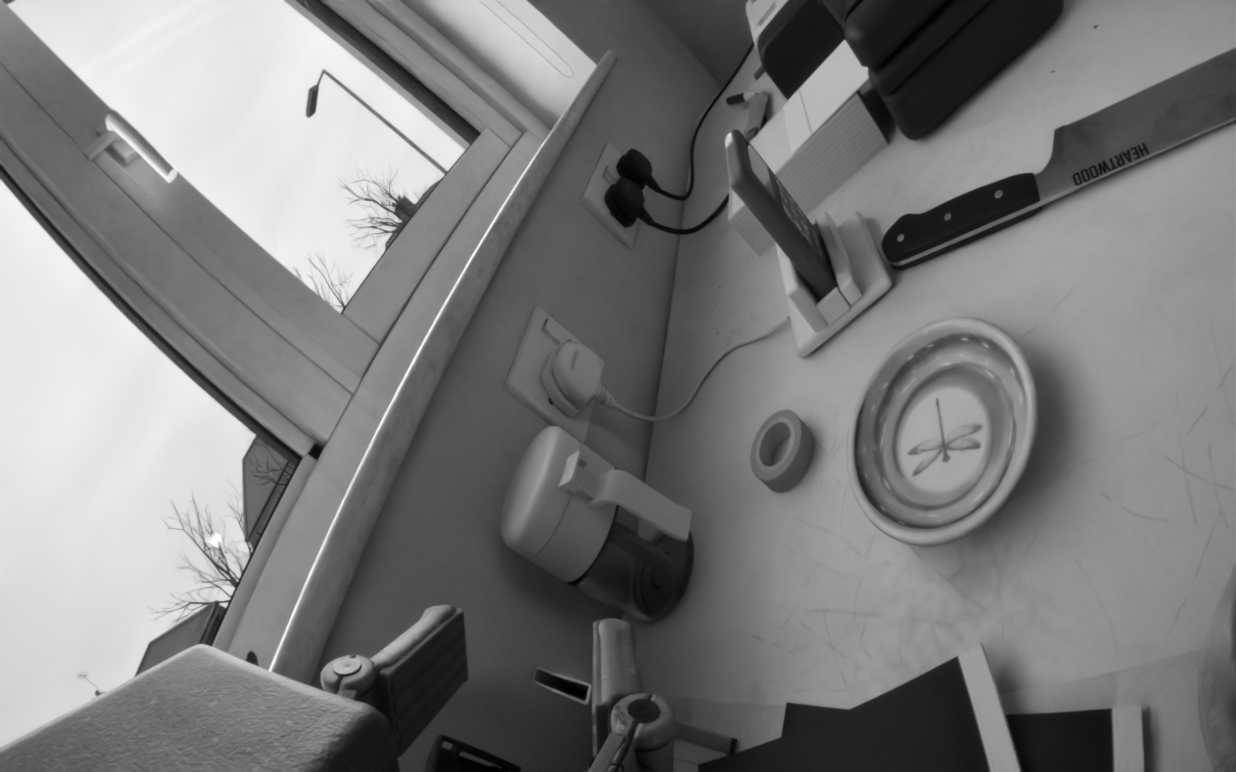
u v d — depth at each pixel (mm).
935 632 146
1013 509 137
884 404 206
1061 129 159
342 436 401
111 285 298
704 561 294
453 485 309
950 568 152
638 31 967
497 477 334
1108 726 72
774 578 236
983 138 218
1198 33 90
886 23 224
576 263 487
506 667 281
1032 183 167
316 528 355
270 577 313
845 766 137
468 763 163
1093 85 149
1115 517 98
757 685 210
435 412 321
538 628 307
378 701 99
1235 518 59
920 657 146
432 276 539
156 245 322
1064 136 157
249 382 365
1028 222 173
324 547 218
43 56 258
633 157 587
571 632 322
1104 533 100
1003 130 204
